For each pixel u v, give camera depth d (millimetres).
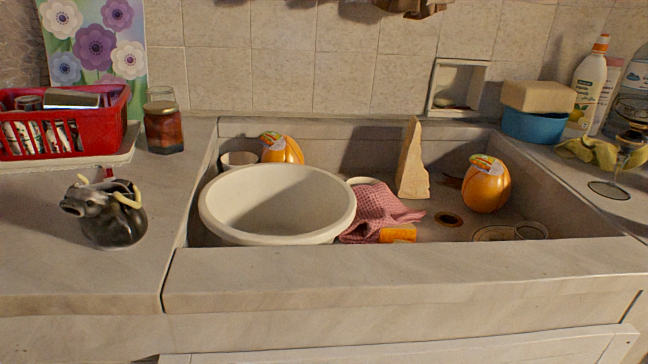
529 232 781
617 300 626
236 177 734
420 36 952
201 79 943
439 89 1084
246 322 546
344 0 888
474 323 605
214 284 468
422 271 512
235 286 467
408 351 586
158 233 547
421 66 989
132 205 472
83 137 704
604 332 632
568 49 1007
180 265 494
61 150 707
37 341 522
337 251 537
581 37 994
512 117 969
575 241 593
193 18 874
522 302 595
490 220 879
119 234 485
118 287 451
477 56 992
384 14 917
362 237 753
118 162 727
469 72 1070
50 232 531
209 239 755
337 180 723
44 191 624
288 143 896
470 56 990
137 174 694
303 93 987
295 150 901
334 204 724
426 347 594
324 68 963
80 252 499
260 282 475
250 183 756
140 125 851
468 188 875
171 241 533
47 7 796
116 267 481
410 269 514
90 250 505
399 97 1022
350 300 486
